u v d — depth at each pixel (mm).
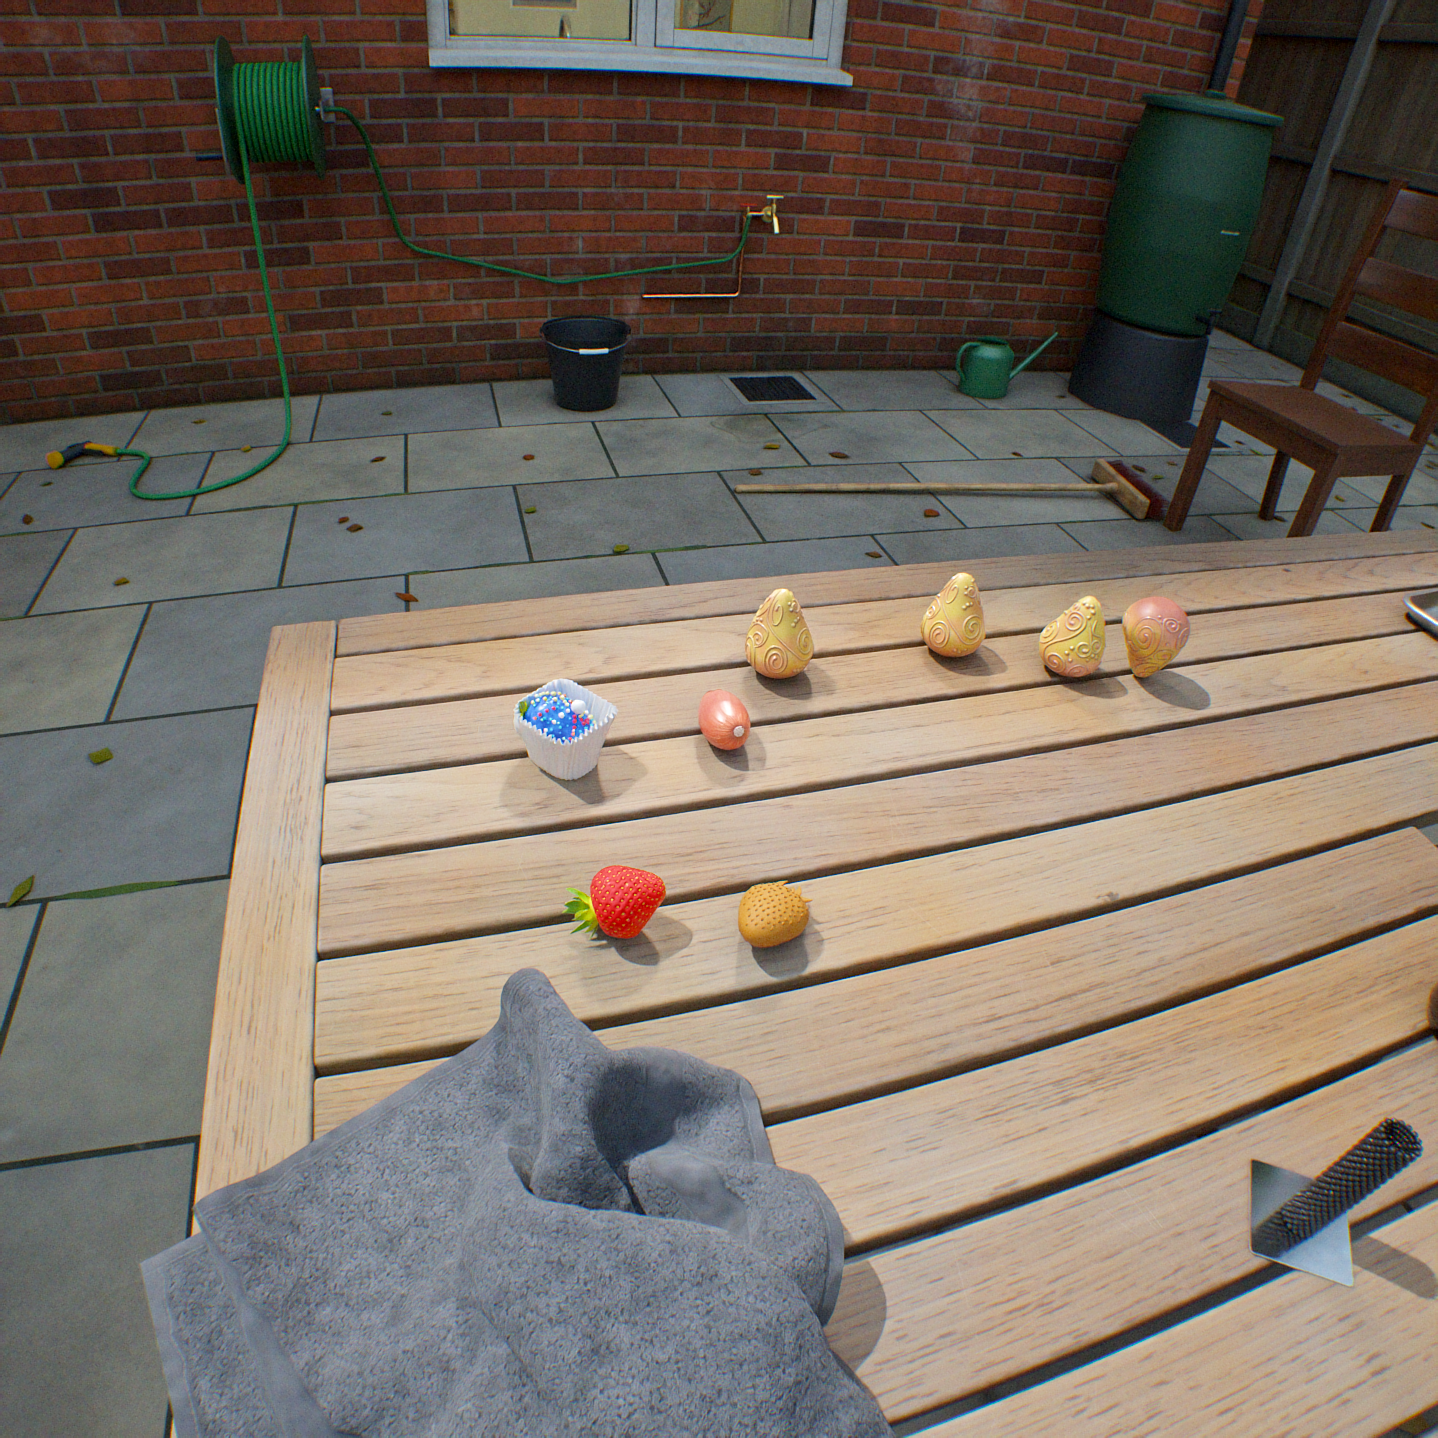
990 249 3406
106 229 2538
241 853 486
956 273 3435
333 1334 295
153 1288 304
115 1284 889
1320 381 4272
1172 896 506
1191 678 686
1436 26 3436
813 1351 267
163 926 1283
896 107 2978
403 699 604
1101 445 3137
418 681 620
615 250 3051
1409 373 2178
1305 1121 392
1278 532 2686
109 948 1241
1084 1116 394
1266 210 4508
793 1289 276
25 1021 1130
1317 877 521
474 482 2536
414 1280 315
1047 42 2949
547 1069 352
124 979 1203
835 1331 318
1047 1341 316
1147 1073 412
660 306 3220
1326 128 4000
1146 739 621
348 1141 358
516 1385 263
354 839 502
